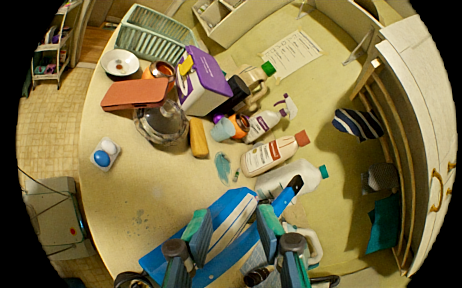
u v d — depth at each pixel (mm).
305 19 443
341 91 407
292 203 407
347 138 405
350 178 394
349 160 400
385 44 98
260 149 433
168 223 197
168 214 207
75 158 467
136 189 182
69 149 433
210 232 91
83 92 605
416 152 118
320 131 471
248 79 454
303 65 489
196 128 323
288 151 368
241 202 268
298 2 438
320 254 342
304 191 369
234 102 424
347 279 216
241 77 462
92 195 112
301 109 514
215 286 175
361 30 233
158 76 237
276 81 569
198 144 305
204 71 300
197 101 318
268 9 508
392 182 197
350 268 270
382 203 220
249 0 435
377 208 229
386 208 203
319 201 466
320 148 472
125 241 121
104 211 118
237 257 133
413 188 95
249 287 221
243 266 253
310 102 490
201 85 281
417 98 71
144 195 189
